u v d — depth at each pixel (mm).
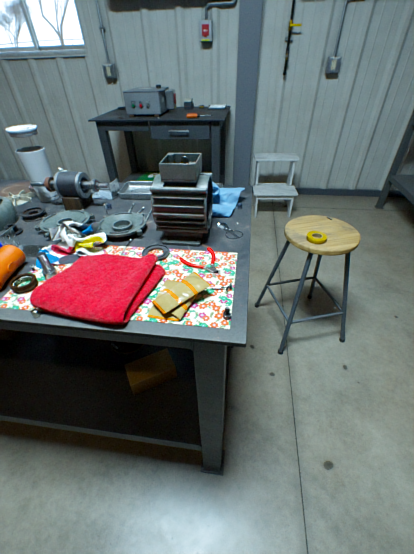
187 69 2565
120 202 970
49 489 1048
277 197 2579
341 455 1109
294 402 1281
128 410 1020
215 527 951
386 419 1211
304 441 1152
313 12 2211
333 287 1892
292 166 2579
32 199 1013
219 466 1034
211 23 2277
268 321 1670
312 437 1163
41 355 1220
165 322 527
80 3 2380
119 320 505
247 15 2193
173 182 680
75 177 872
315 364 1433
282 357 1471
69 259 696
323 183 3019
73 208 922
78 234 717
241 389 1338
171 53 2508
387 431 1173
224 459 1110
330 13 2188
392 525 942
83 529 957
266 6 2228
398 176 2561
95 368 1162
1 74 2815
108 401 1049
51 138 3156
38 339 1291
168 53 2511
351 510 976
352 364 1427
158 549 913
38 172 920
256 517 969
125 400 1050
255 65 2383
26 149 933
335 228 1269
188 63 2536
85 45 2543
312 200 2995
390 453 1110
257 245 2329
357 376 1374
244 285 606
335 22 2229
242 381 1370
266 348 1519
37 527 964
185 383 1097
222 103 2697
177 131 2228
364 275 1983
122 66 2614
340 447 1131
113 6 2357
